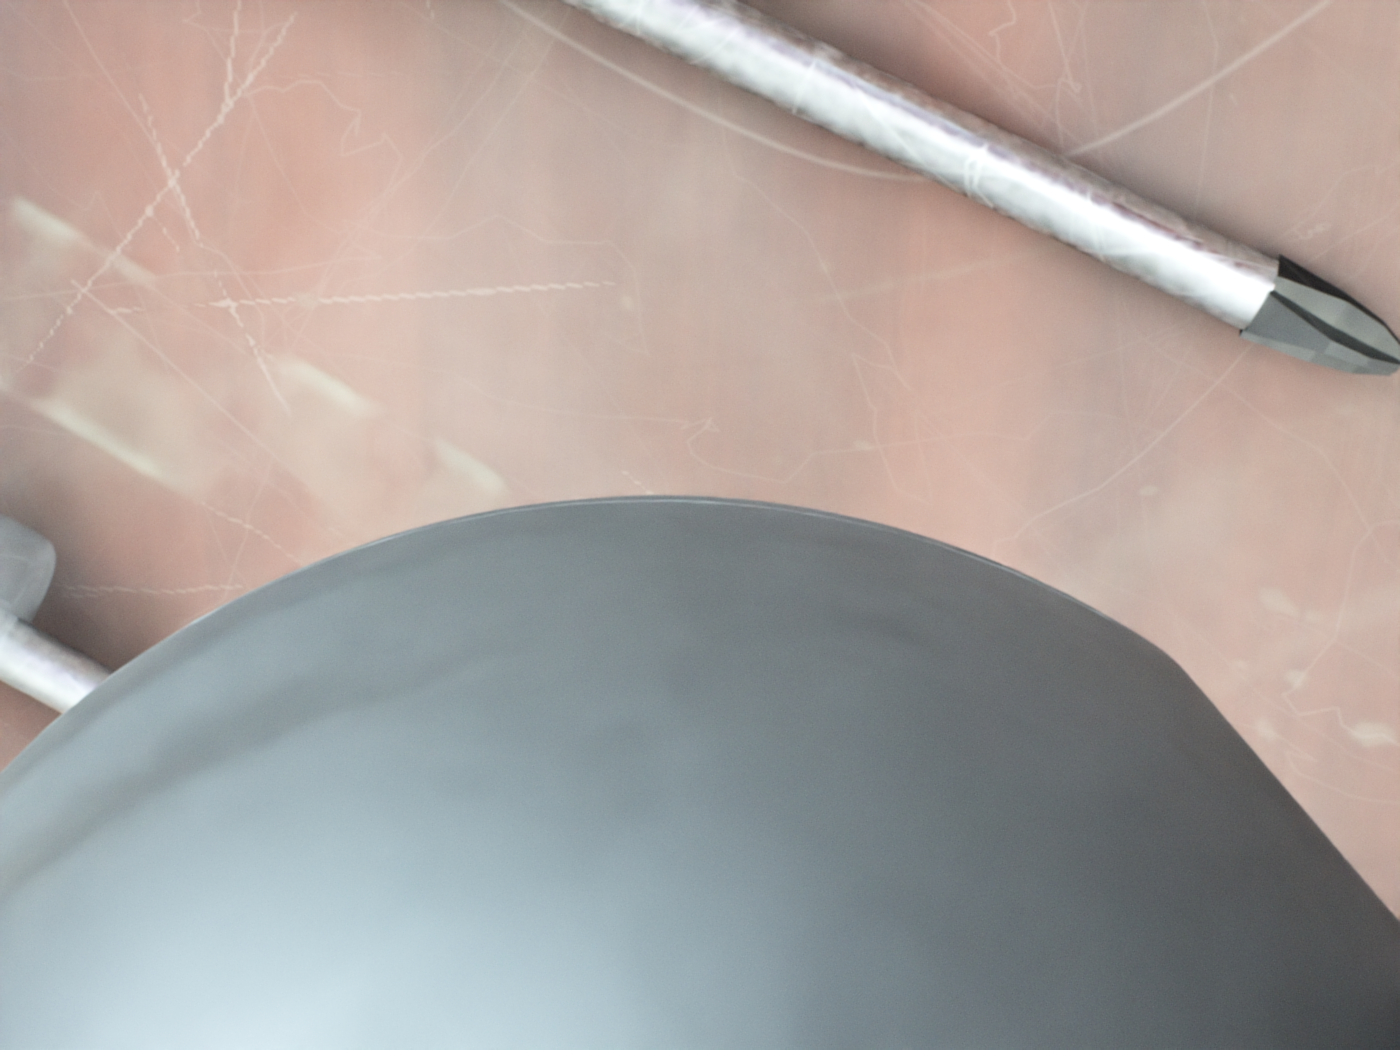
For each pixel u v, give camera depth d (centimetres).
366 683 9.0
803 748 8.6
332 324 24.3
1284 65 20.6
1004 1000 8.1
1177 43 20.8
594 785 8.4
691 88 22.1
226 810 8.7
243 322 24.5
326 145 23.3
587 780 8.4
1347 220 21.1
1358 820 23.9
